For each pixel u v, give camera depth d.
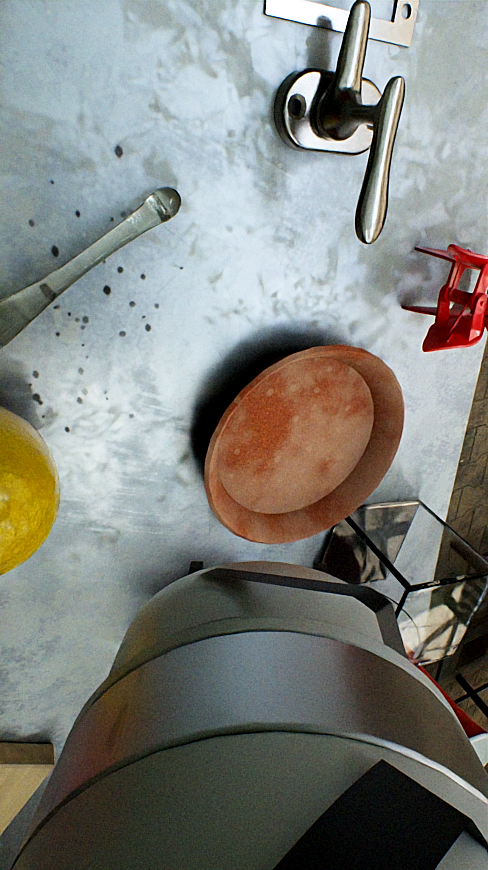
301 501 0.311
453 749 0.068
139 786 0.056
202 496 0.283
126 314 0.216
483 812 0.059
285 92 0.194
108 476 0.252
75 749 0.072
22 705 0.304
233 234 0.218
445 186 0.251
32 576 0.262
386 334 0.282
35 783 0.319
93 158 0.183
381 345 0.284
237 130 0.199
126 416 0.240
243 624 0.081
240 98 0.194
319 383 0.271
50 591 0.271
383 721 0.064
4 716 0.303
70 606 0.282
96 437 0.239
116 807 0.054
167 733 0.062
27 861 0.057
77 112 0.175
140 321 0.220
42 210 0.185
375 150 0.179
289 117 0.198
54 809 0.062
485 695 3.156
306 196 0.224
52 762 0.321
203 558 0.308
